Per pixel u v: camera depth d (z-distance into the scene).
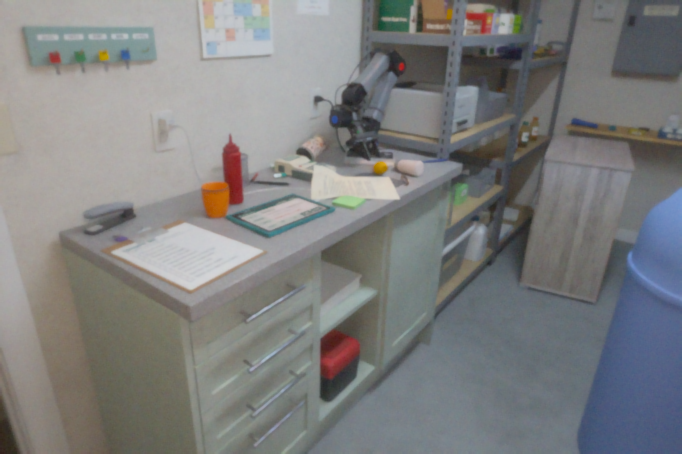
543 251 2.617
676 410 1.340
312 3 1.751
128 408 1.283
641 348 1.385
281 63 1.706
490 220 3.415
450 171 1.787
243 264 1.061
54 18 1.091
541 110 3.458
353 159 1.844
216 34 1.440
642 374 1.392
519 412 1.867
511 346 2.247
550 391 1.978
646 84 3.030
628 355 1.433
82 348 1.363
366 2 1.964
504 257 3.099
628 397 1.446
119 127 1.282
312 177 1.608
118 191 1.328
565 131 3.403
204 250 1.115
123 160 1.316
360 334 1.836
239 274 1.025
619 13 3.002
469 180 2.596
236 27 1.493
